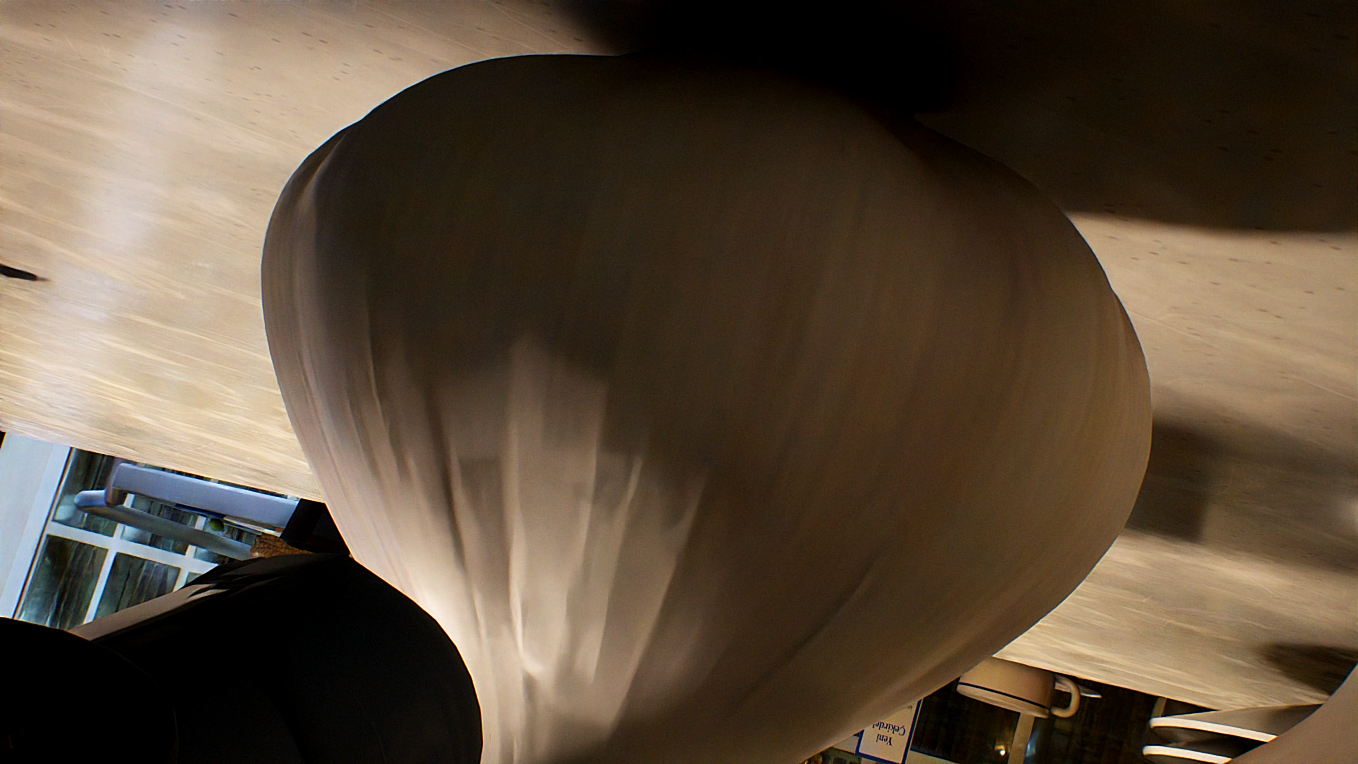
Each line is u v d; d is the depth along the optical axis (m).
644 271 0.133
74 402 0.682
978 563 0.142
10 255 0.391
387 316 0.140
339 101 0.213
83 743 0.094
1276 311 0.191
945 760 2.842
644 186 0.135
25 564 4.134
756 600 0.140
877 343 0.135
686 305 0.133
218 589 0.111
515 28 0.173
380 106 0.149
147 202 0.298
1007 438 0.139
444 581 0.146
